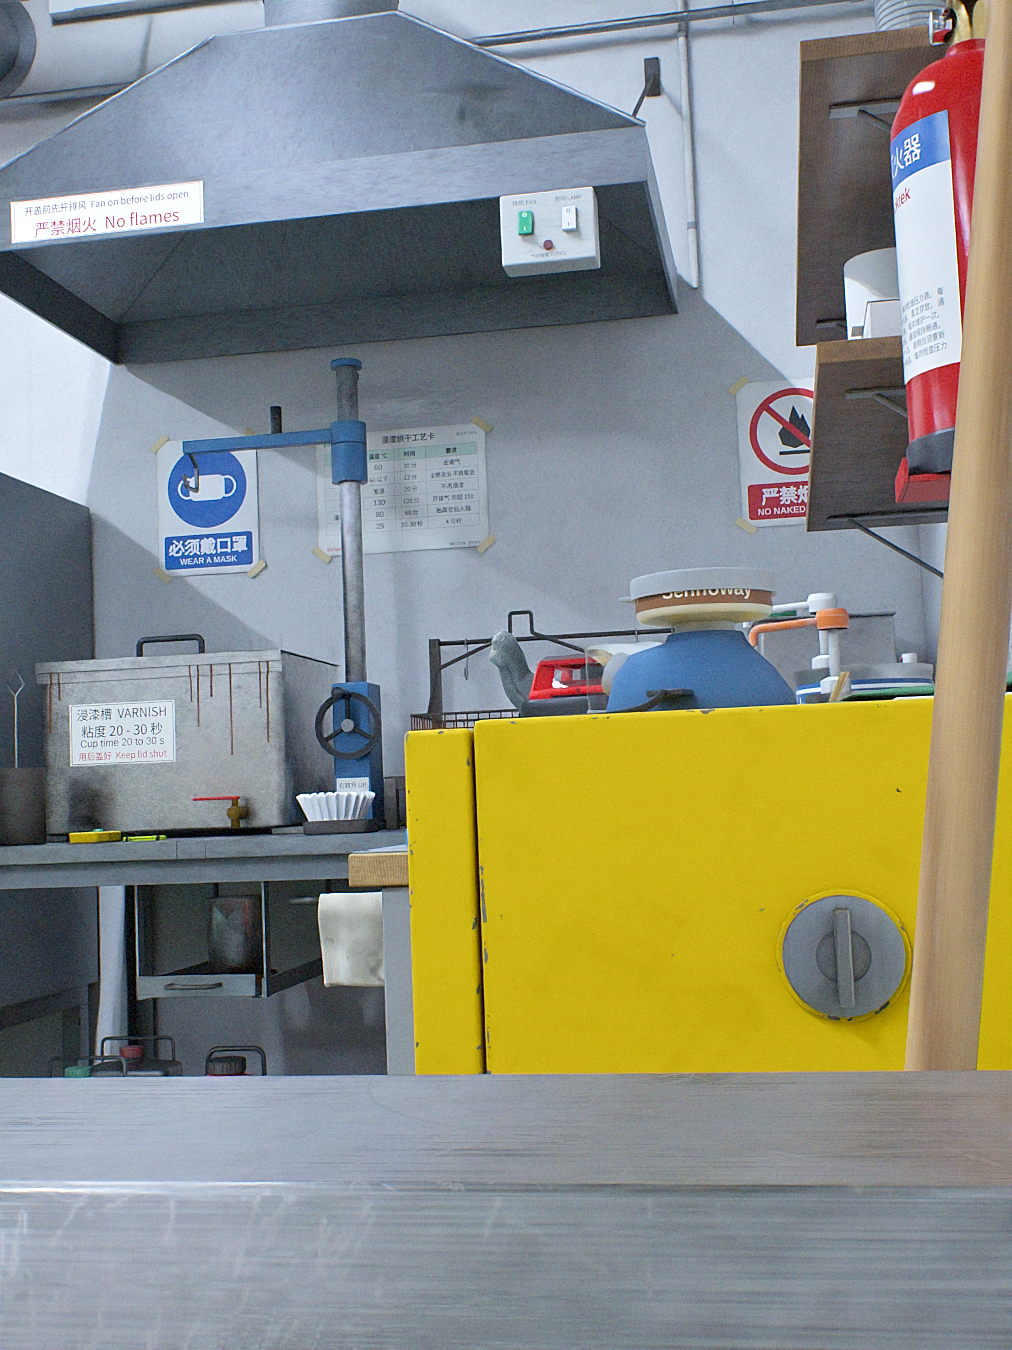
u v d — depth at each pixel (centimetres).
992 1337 17.7
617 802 82.9
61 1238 19.8
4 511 294.5
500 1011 83.2
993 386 56.4
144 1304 19.6
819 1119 22.0
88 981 318.7
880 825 80.4
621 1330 18.5
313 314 325.2
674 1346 18.4
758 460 308.0
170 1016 321.5
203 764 275.5
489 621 315.7
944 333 121.1
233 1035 318.8
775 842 81.3
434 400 321.2
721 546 308.4
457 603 317.1
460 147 249.4
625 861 82.6
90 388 335.1
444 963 84.2
